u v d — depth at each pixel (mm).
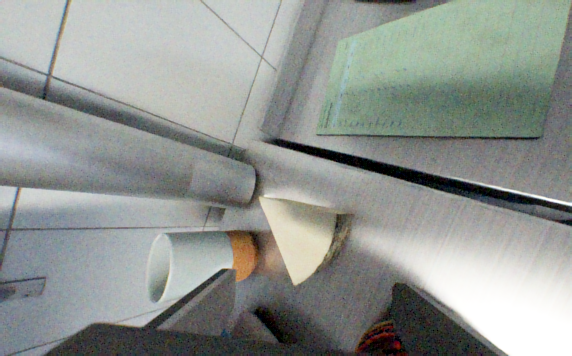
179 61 298
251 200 333
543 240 128
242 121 408
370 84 329
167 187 243
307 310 228
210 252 233
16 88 205
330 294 213
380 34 334
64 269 278
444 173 246
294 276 182
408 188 183
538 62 208
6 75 198
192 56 309
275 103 429
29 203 236
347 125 344
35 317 272
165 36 278
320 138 383
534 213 749
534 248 129
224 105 370
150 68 277
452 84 254
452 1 272
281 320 249
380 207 196
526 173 202
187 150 264
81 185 191
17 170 158
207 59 325
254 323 255
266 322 264
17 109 155
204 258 224
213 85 345
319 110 398
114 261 320
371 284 189
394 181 193
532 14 217
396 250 181
